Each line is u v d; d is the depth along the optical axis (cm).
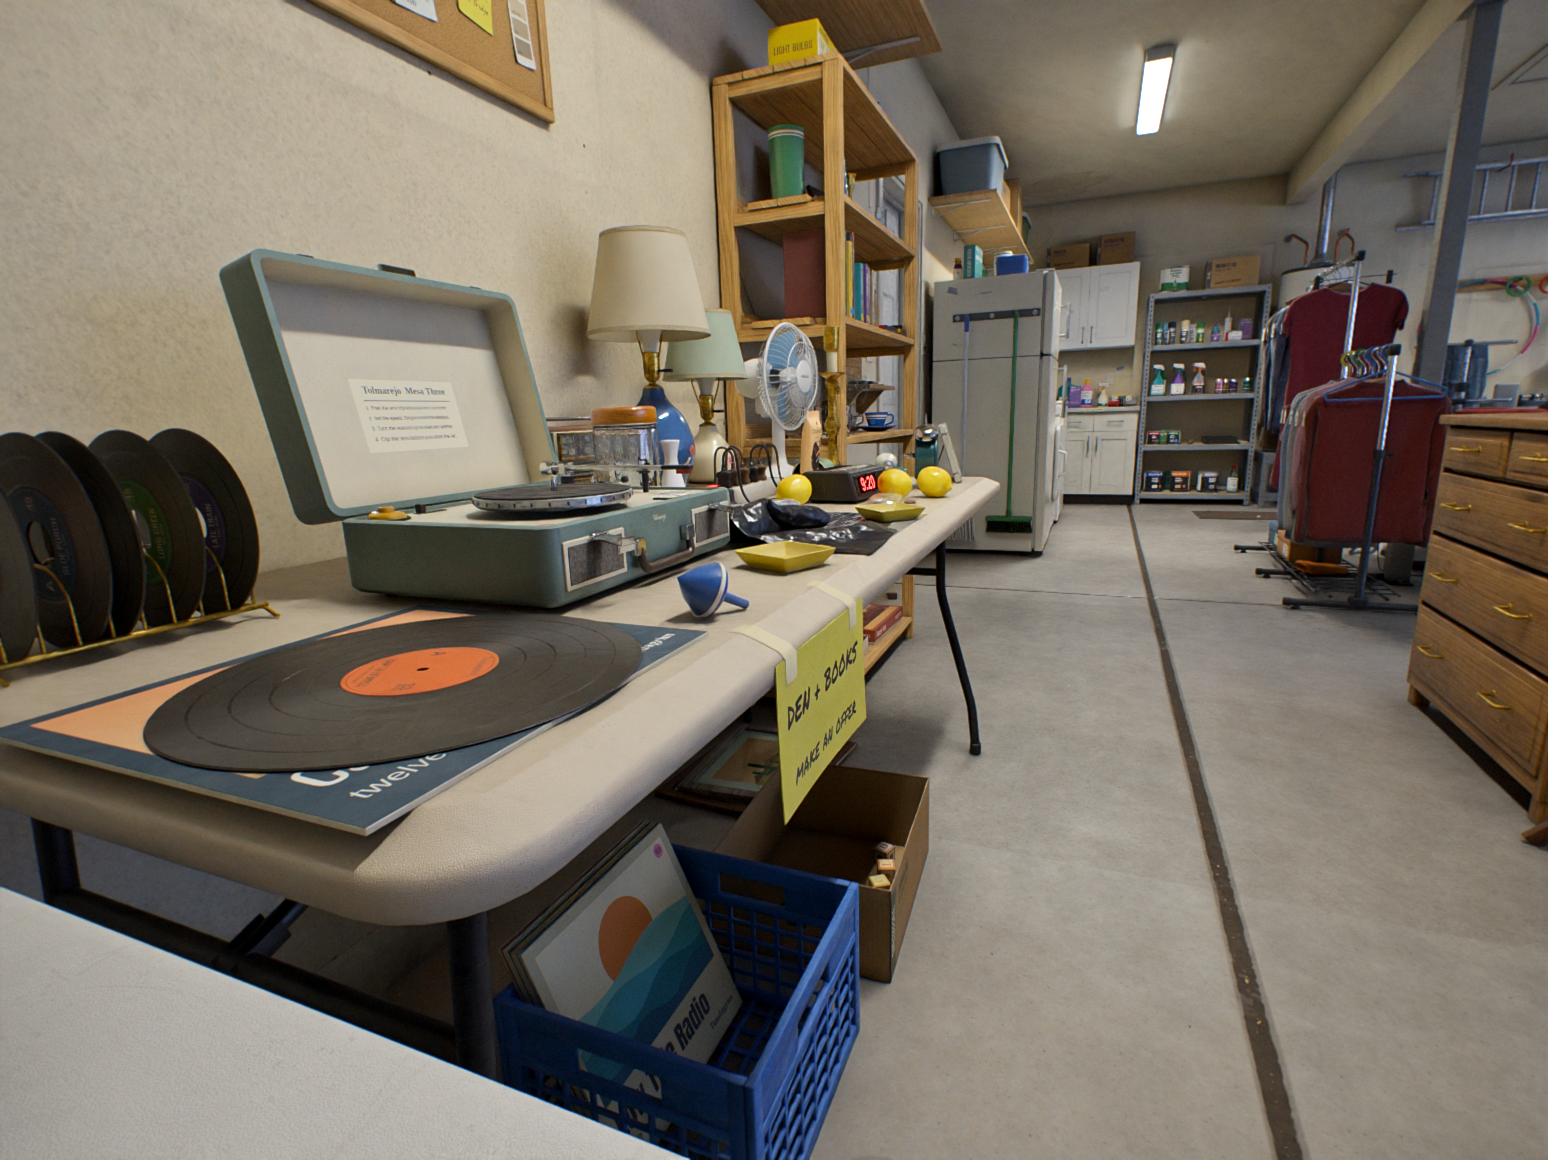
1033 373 443.5
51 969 25.2
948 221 499.7
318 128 105.9
